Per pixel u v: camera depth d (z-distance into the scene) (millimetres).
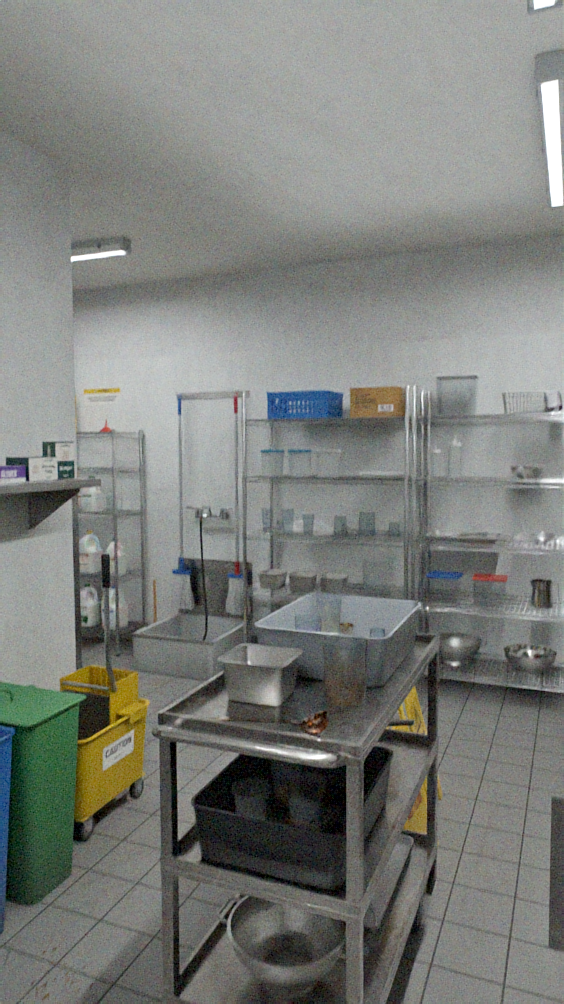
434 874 2158
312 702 1636
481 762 3266
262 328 4770
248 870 1515
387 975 1604
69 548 3088
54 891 2330
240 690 1631
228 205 3497
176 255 4396
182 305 4994
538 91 2263
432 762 2063
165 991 1554
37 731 2206
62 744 2322
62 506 3039
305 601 2193
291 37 2074
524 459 4179
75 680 2913
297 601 2132
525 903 2260
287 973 1501
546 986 1914
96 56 2171
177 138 2742
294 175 3116
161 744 1516
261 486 4850
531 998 1873
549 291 4067
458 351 4284
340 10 1948
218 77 2294
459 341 4278
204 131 2682
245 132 2692
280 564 4833
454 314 4279
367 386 4516
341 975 1638
